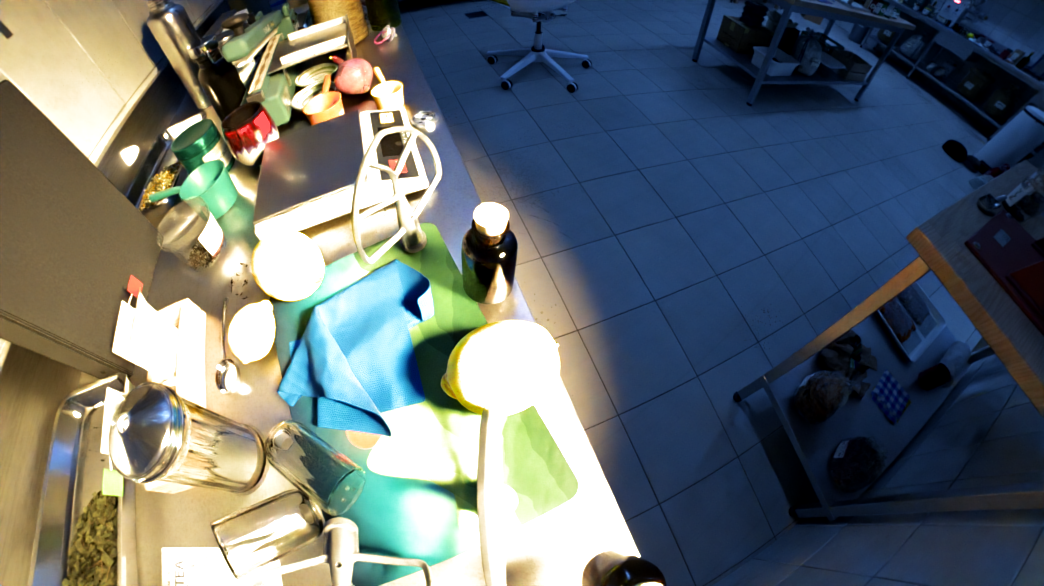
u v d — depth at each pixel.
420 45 2.617
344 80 0.555
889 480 0.786
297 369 0.332
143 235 0.393
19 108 0.208
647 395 1.235
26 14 0.283
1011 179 0.605
